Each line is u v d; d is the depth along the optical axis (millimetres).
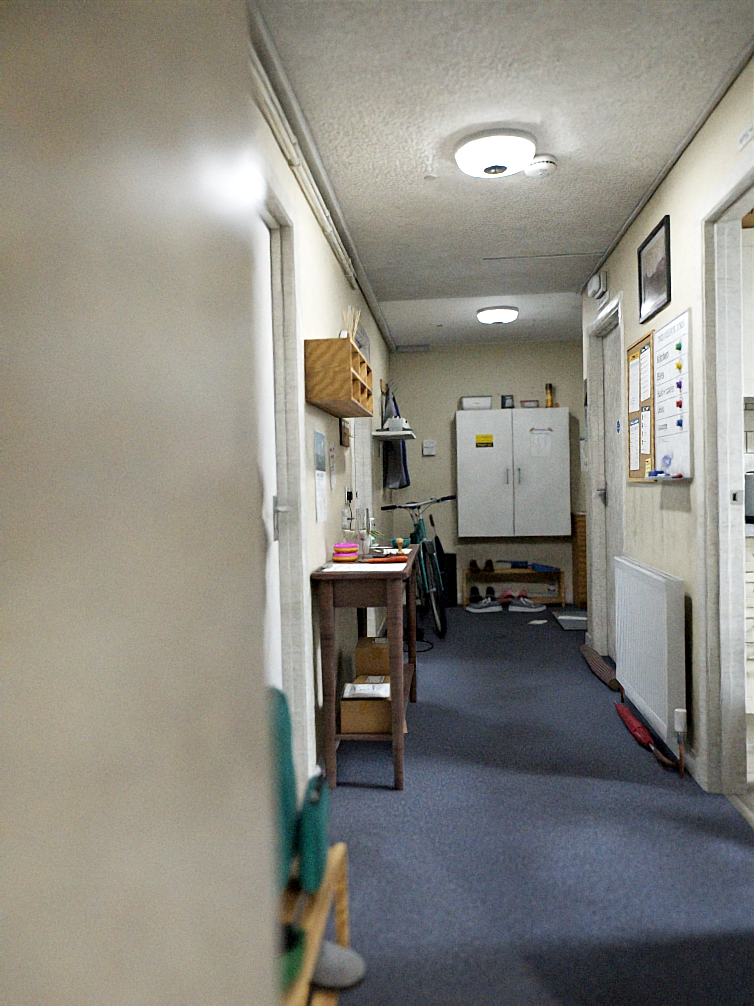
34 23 359
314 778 1655
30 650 345
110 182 431
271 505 2544
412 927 1958
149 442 475
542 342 6862
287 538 2632
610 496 4668
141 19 476
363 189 3204
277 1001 740
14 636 334
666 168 3019
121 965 425
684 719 2846
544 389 6873
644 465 3510
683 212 2899
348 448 3978
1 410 328
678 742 2863
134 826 444
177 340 524
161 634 488
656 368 3274
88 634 397
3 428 329
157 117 498
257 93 2168
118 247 439
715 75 2354
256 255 720
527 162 2811
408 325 6044
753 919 1956
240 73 681
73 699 381
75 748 382
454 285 4830
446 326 6121
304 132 2561
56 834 363
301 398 2653
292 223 2609
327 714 2837
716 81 2390
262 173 2183
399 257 4195
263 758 709
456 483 6981
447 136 2728
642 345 3500
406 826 2529
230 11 656
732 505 2698
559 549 6902
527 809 2636
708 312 2686
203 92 585
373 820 2580
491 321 5583
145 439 470
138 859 449
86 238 403
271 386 2581
